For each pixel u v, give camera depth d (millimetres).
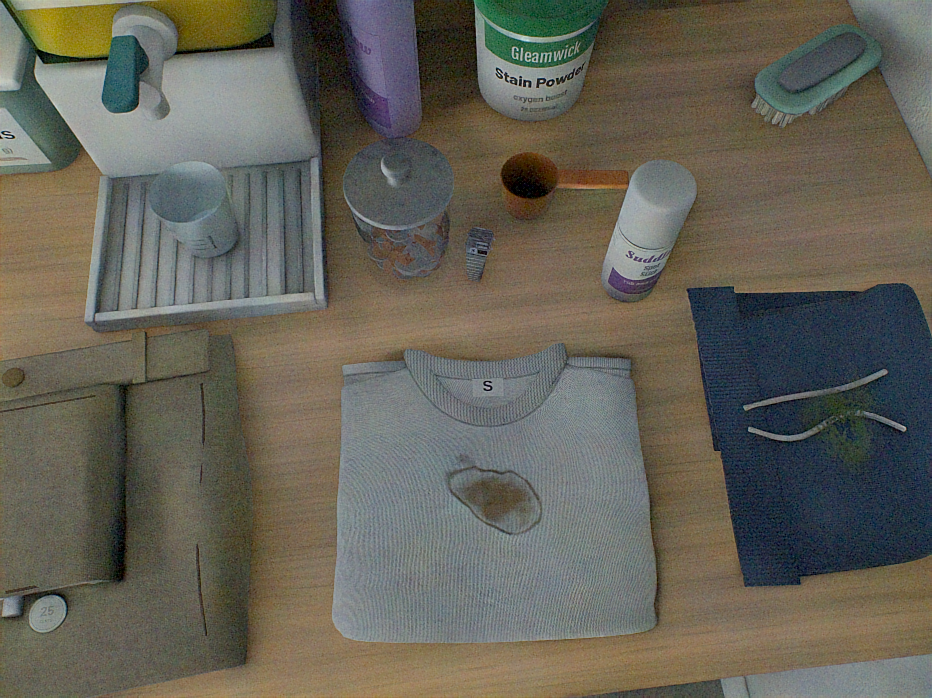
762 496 538
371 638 496
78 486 506
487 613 506
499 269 634
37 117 619
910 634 510
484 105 712
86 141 612
